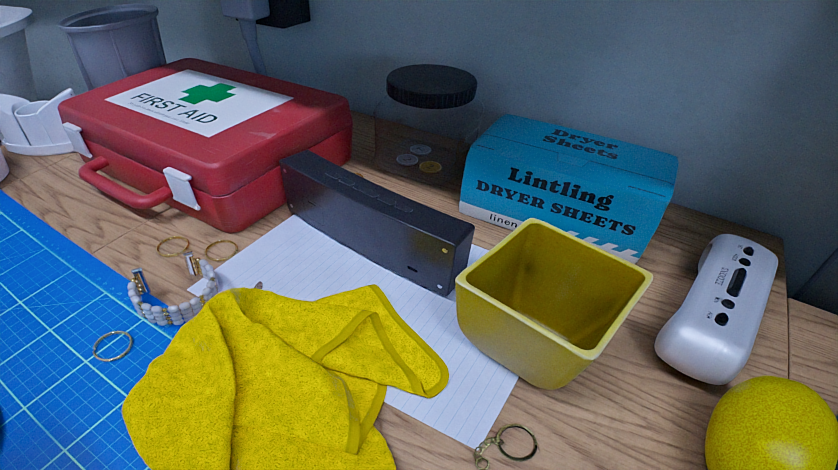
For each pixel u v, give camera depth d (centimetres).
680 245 42.1
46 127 49.4
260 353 28.1
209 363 26.7
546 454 26.1
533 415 28.2
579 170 37.1
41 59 108.0
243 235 41.3
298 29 59.8
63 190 46.1
